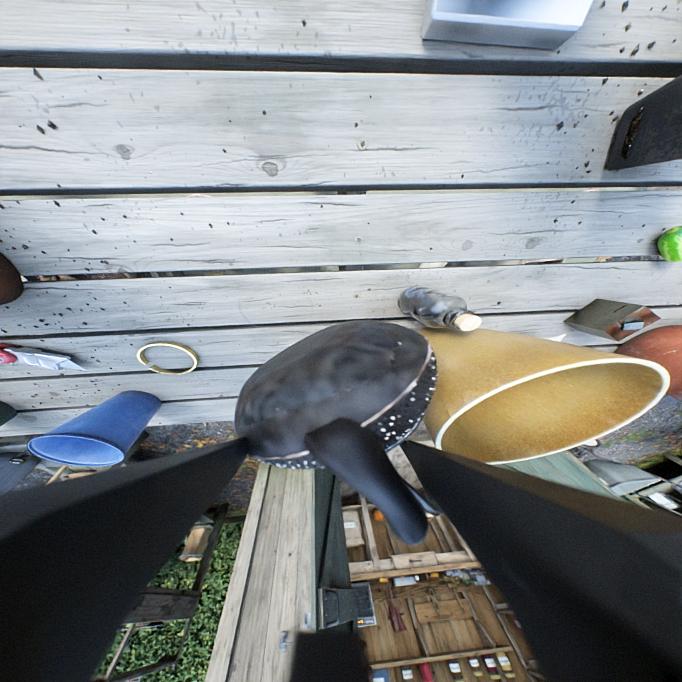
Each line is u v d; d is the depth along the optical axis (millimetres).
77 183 154
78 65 128
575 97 146
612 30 129
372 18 120
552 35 123
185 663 1981
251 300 222
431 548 2461
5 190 155
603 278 236
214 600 2356
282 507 1476
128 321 226
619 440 2350
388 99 140
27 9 111
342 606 873
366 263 206
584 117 152
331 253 198
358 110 142
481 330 183
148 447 1705
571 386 179
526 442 189
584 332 275
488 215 188
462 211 184
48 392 282
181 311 224
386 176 165
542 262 684
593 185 187
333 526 1108
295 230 184
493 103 145
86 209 164
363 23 121
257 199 168
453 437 197
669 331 275
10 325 219
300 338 257
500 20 116
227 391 307
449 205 181
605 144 163
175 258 191
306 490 1579
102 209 165
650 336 284
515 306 251
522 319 264
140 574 51
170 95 132
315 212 177
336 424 76
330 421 79
